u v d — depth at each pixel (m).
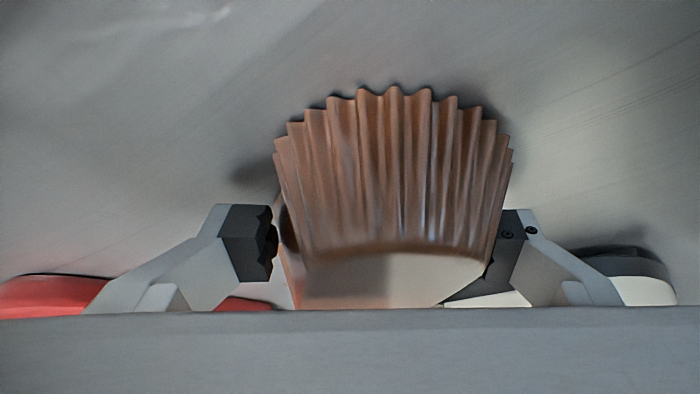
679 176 0.115
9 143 0.090
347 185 0.074
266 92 0.074
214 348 0.062
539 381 0.062
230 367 0.060
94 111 0.079
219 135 0.085
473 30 0.063
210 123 0.081
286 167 0.084
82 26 0.064
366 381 0.060
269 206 0.109
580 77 0.074
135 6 0.060
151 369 0.059
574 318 0.073
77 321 0.065
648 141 0.096
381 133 0.075
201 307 0.097
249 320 0.067
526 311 0.074
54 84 0.074
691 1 0.064
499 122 0.086
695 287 0.271
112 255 0.153
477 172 0.082
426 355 0.064
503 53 0.068
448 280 0.097
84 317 0.066
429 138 0.074
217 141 0.087
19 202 0.114
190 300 0.093
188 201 0.113
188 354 0.061
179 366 0.060
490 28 0.063
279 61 0.067
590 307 0.077
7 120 0.084
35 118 0.082
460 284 0.102
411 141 0.075
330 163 0.077
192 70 0.068
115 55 0.067
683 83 0.078
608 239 0.165
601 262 0.165
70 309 0.170
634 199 0.128
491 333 0.068
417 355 0.064
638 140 0.095
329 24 0.061
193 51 0.065
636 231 0.157
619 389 0.063
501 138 0.087
